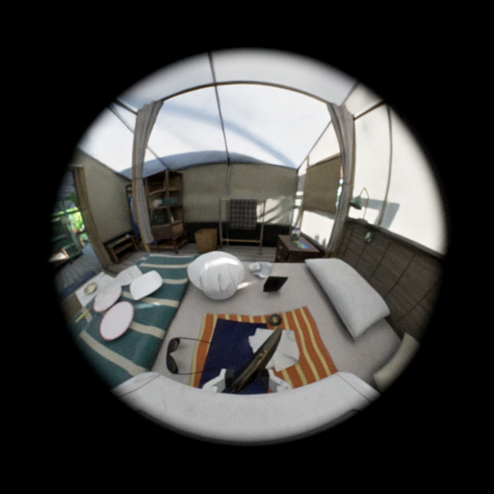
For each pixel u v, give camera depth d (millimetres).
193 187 1714
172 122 518
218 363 190
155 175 1129
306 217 1499
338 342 210
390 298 206
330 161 680
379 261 330
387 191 251
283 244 1180
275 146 1112
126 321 186
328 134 583
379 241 336
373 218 414
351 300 280
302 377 137
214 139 987
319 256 1168
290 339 247
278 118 619
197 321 324
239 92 327
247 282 568
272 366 182
